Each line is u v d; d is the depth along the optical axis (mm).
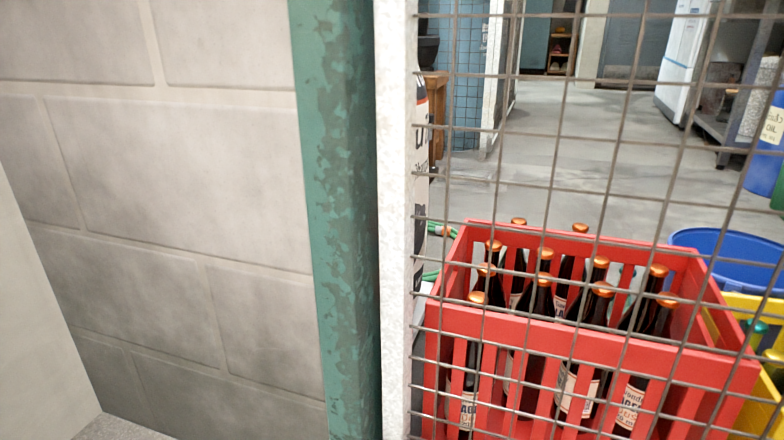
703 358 511
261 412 655
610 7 3839
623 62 3978
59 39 488
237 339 601
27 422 706
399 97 415
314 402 601
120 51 466
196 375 673
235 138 462
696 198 1738
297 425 637
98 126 524
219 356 632
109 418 823
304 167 434
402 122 424
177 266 581
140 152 518
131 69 471
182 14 422
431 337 638
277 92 423
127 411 802
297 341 561
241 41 413
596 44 3992
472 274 1260
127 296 649
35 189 619
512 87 3252
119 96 493
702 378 522
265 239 507
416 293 529
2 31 513
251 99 436
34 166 598
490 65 2007
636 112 3200
